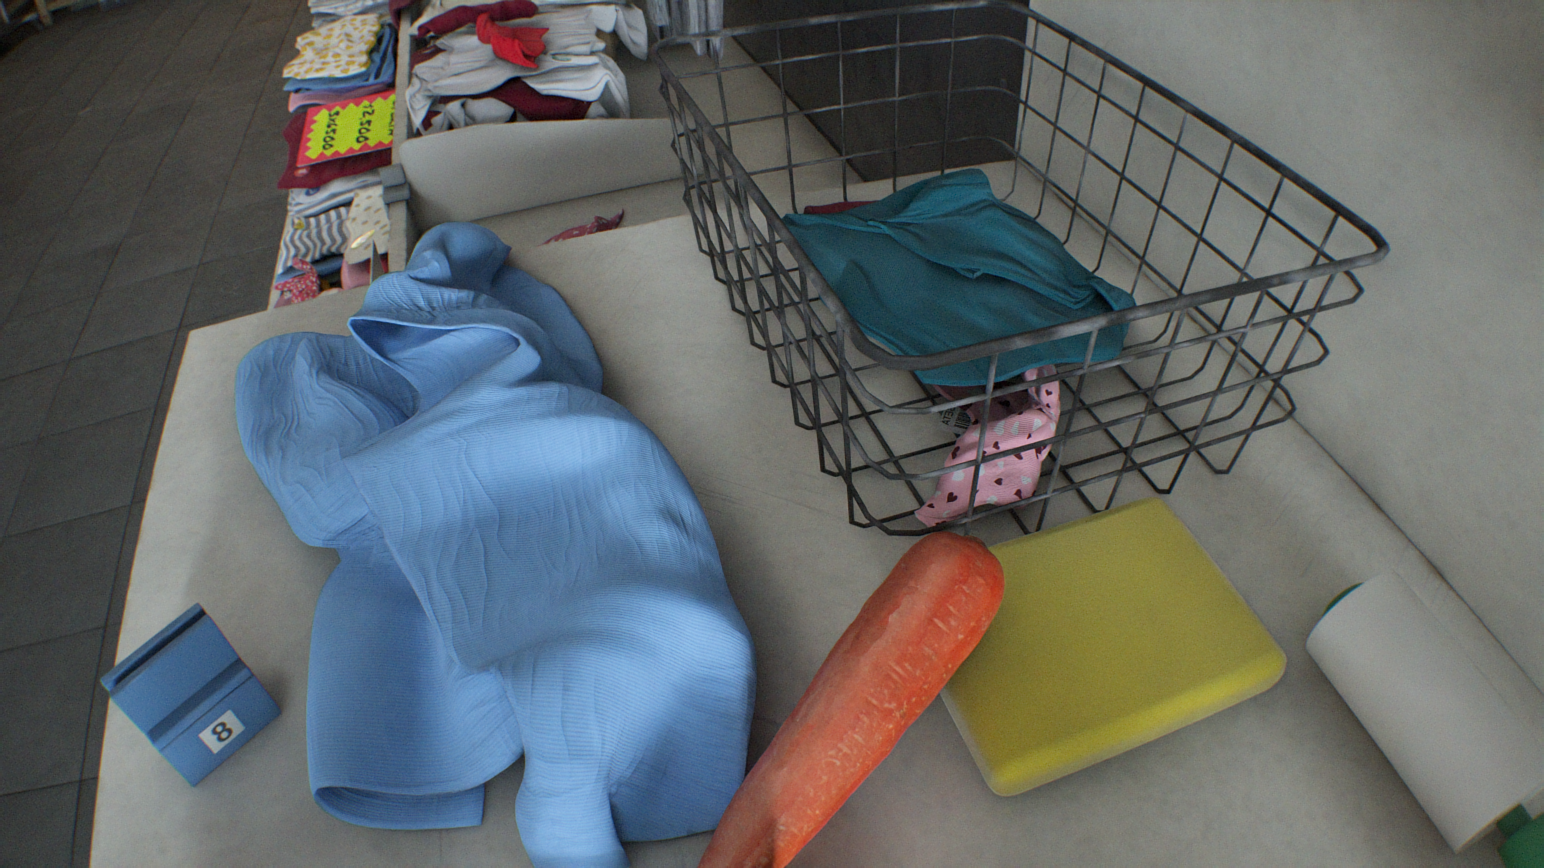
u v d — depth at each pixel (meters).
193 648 0.312
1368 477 0.410
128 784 0.324
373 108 1.480
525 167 0.978
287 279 1.314
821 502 0.428
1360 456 0.413
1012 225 0.508
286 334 0.496
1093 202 0.587
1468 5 0.288
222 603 0.393
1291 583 0.380
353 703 0.315
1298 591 0.377
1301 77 0.387
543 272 0.579
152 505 0.440
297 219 1.385
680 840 0.313
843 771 0.295
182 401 0.503
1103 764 0.326
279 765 0.333
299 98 1.578
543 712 0.279
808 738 0.297
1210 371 0.487
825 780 0.293
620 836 0.310
